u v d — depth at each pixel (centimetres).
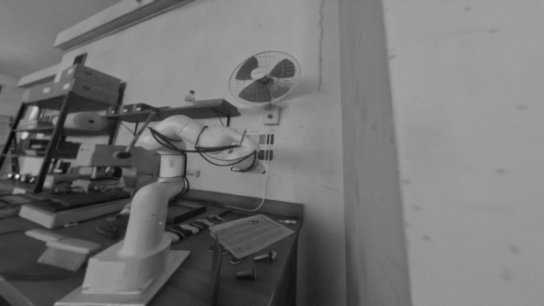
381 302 25.3
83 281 35.6
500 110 16.9
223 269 41.0
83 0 186.0
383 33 23.8
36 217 63.0
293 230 64.6
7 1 190.7
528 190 15.1
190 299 32.1
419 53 20.7
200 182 106.7
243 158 43.5
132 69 167.3
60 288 33.6
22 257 42.8
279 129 95.0
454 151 17.5
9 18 215.5
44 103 150.5
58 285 34.3
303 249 77.3
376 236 27.6
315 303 71.2
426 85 19.7
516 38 17.7
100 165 77.5
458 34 19.7
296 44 103.5
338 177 78.6
